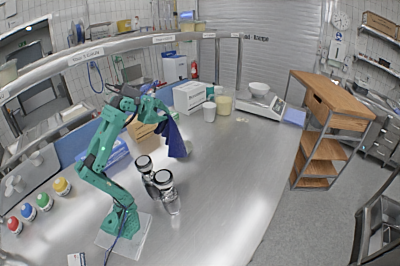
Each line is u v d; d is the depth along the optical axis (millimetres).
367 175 1362
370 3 841
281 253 937
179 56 3268
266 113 856
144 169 379
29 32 2466
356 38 1351
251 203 456
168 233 387
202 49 3242
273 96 940
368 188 1205
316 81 1293
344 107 830
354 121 869
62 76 1874
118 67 2610
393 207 637
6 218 278
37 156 606
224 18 2560
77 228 364
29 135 765
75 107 1134
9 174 510
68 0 1353
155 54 3213
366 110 812
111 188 299
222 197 482
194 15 2893
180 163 612
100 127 286
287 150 645
